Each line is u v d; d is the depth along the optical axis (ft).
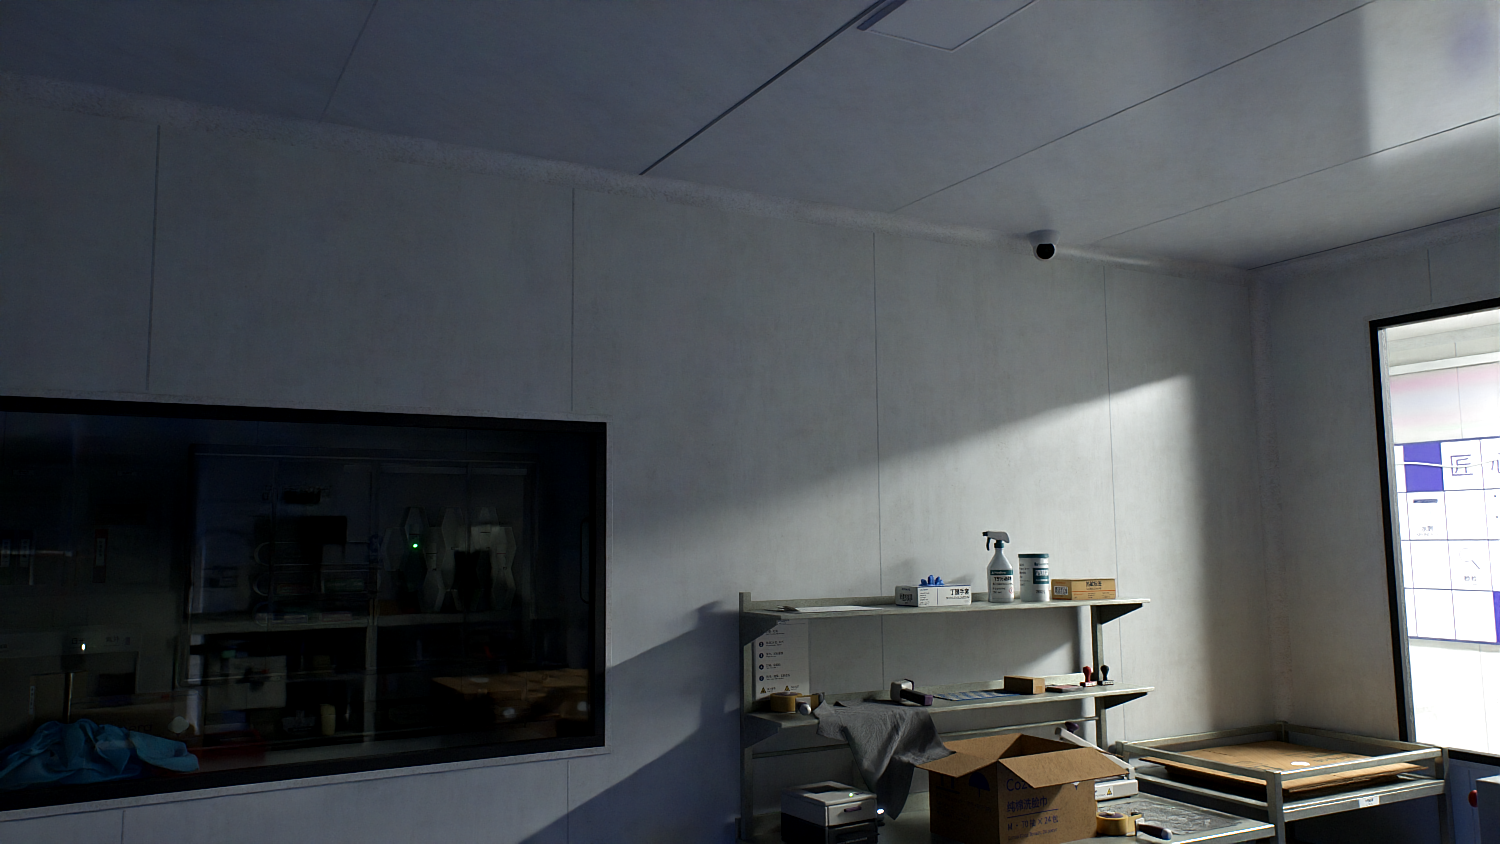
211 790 9.656
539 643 22.846
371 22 8.485
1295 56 9.261
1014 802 11.315
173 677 19.708
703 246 12.478
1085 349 15.123
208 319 10.013
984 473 14.079
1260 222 14.115
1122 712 14.789
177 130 10.049
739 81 9.609
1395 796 13.591
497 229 11.362
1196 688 15.486
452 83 9.606
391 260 10.827
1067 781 11.076
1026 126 10.730
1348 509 15.528
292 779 9.973
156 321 9.817
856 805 11.290
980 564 13.905
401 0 8.146
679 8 8.291
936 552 13.600
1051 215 13.691
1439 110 10.490
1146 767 14.894
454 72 9.384
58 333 9.463
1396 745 14.628
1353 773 13.673
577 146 11.146
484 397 11.128
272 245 10.328
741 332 12.602
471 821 10.671
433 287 10.994
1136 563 15.181
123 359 9.669
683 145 11.131
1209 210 13.567
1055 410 14.755
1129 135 11.007
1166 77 9.637
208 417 9.939
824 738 12.599
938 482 13.720
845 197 12.880
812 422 12.935
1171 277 16.067
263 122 10.345
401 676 21.514
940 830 11.918
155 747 10.438
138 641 18.225
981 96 9.992
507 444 22.943
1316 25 8.709
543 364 11.453
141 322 9.761
